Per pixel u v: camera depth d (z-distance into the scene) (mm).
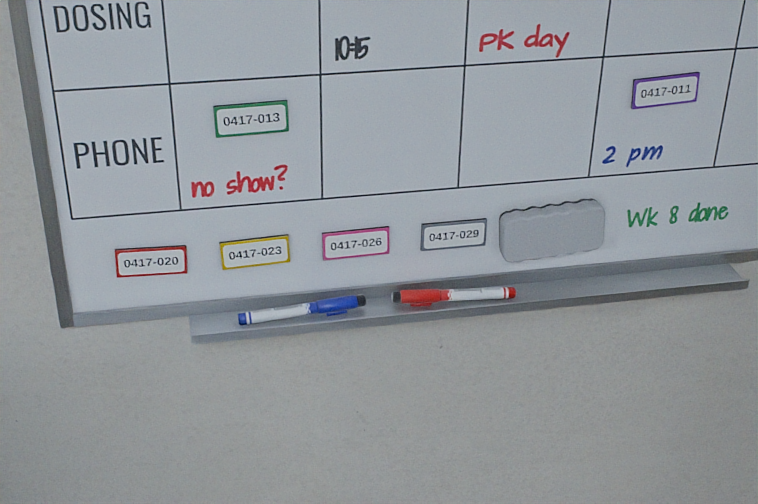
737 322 1322
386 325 1227
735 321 1320
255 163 1087
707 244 1243
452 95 1090
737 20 1108
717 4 1094
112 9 985
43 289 1124
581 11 1071
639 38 1097
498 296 1180
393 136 1101
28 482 1243
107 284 1124
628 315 1285
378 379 1263
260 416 1258
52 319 1143
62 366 1174
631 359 1320
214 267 1138
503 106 1107
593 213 1165
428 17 1044
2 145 1039
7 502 1252
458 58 1071
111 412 1216
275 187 1105
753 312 1319
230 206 1106
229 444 1270
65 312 1126
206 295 1153
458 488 1373
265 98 1055
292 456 1297
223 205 1104
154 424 1236
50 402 1195
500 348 1274
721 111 1158
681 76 1123
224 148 1073
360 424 1292
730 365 1355
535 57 1086
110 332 1164
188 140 1062
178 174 1078
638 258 1235
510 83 1095
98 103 1026
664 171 1182
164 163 1069
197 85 1035
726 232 1239
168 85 1030
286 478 1312
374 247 1157
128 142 1051
